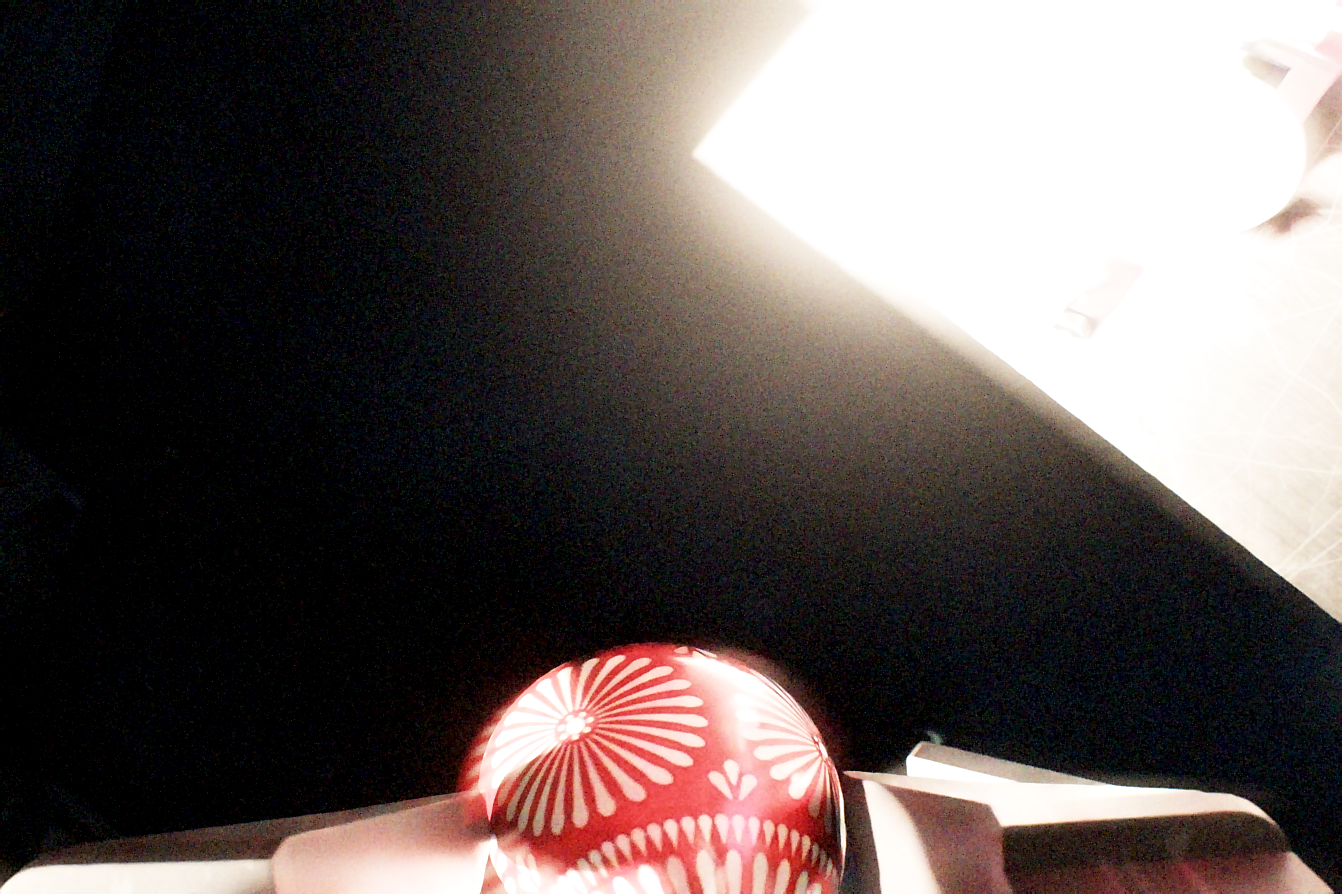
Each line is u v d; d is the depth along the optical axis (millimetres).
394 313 1843
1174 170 298
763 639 1828
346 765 2576
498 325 1759
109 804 3281
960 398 1477
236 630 2507
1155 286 358
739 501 1716
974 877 149
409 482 2020
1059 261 367
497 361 1795
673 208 1529
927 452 1536
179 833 152
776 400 1602
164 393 2214
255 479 2214
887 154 376
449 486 1980
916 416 1517
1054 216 361
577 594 1968
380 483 2056
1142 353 370
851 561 1678
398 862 172
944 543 1592
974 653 1659
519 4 1483
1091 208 355
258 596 2404
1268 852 137
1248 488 375
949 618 1649
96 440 2398
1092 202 354
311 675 2459
